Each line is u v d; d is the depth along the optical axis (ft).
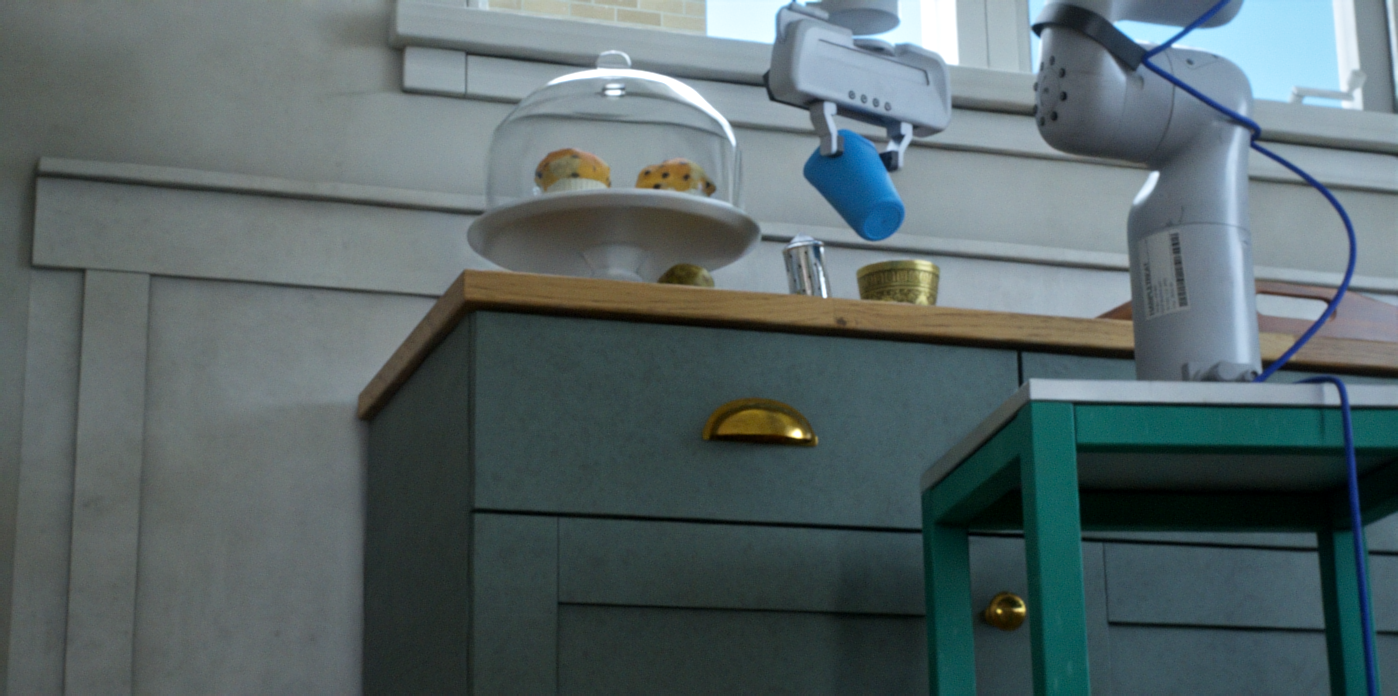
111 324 7.516
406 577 6.971
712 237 7.256
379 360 7.814
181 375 7.581
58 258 7.511
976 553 6.704
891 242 8.475
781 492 6.551
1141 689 6.800
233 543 7.501
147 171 7.628
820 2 7.306
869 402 6.712
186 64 7.852
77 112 7.687
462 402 6.432
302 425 7.672
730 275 8.284
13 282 7.480
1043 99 6.062
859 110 7.267
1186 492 6.406
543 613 6.236
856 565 6.572
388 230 7.903
